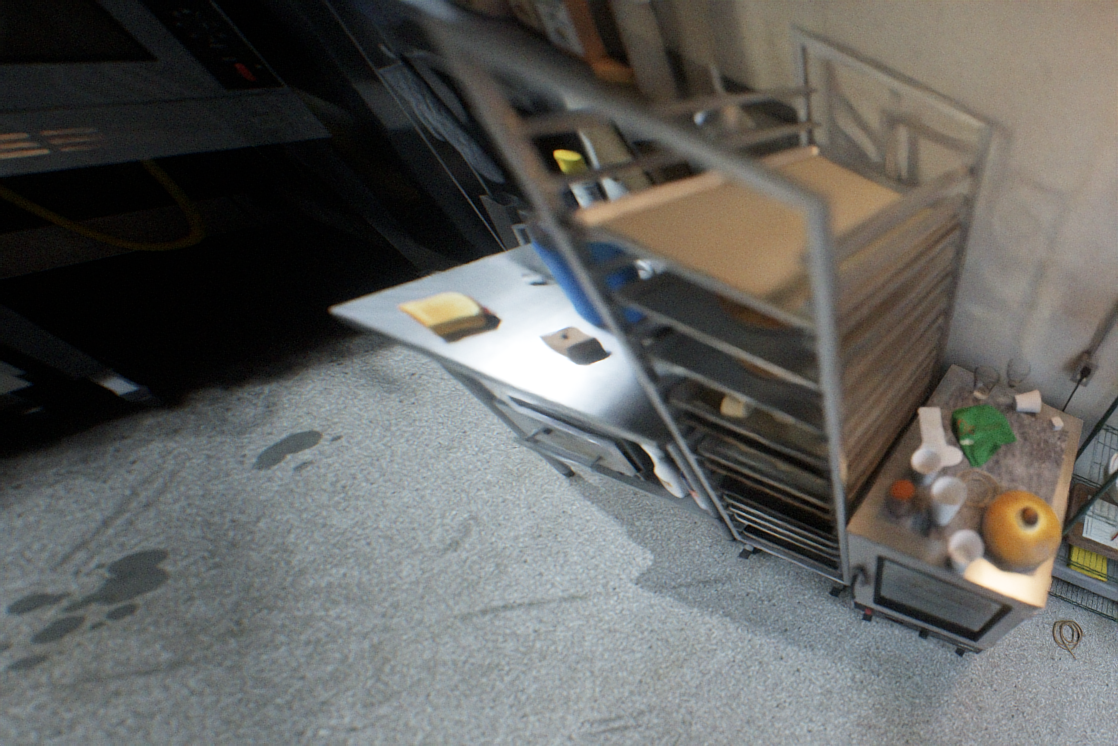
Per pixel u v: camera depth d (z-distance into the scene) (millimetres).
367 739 1157
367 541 1405
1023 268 1271
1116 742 1769
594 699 1347
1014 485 1298
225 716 1107
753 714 1450
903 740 1540
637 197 727
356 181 1650
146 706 1078
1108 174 1031
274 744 1104
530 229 1013
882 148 1127
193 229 1773
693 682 1451
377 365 1747
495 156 1494
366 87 1426
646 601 1548
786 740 1436
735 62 1070
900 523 1096
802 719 1484
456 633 1339
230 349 1615
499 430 1744
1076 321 1356
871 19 934
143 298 1626
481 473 1629
